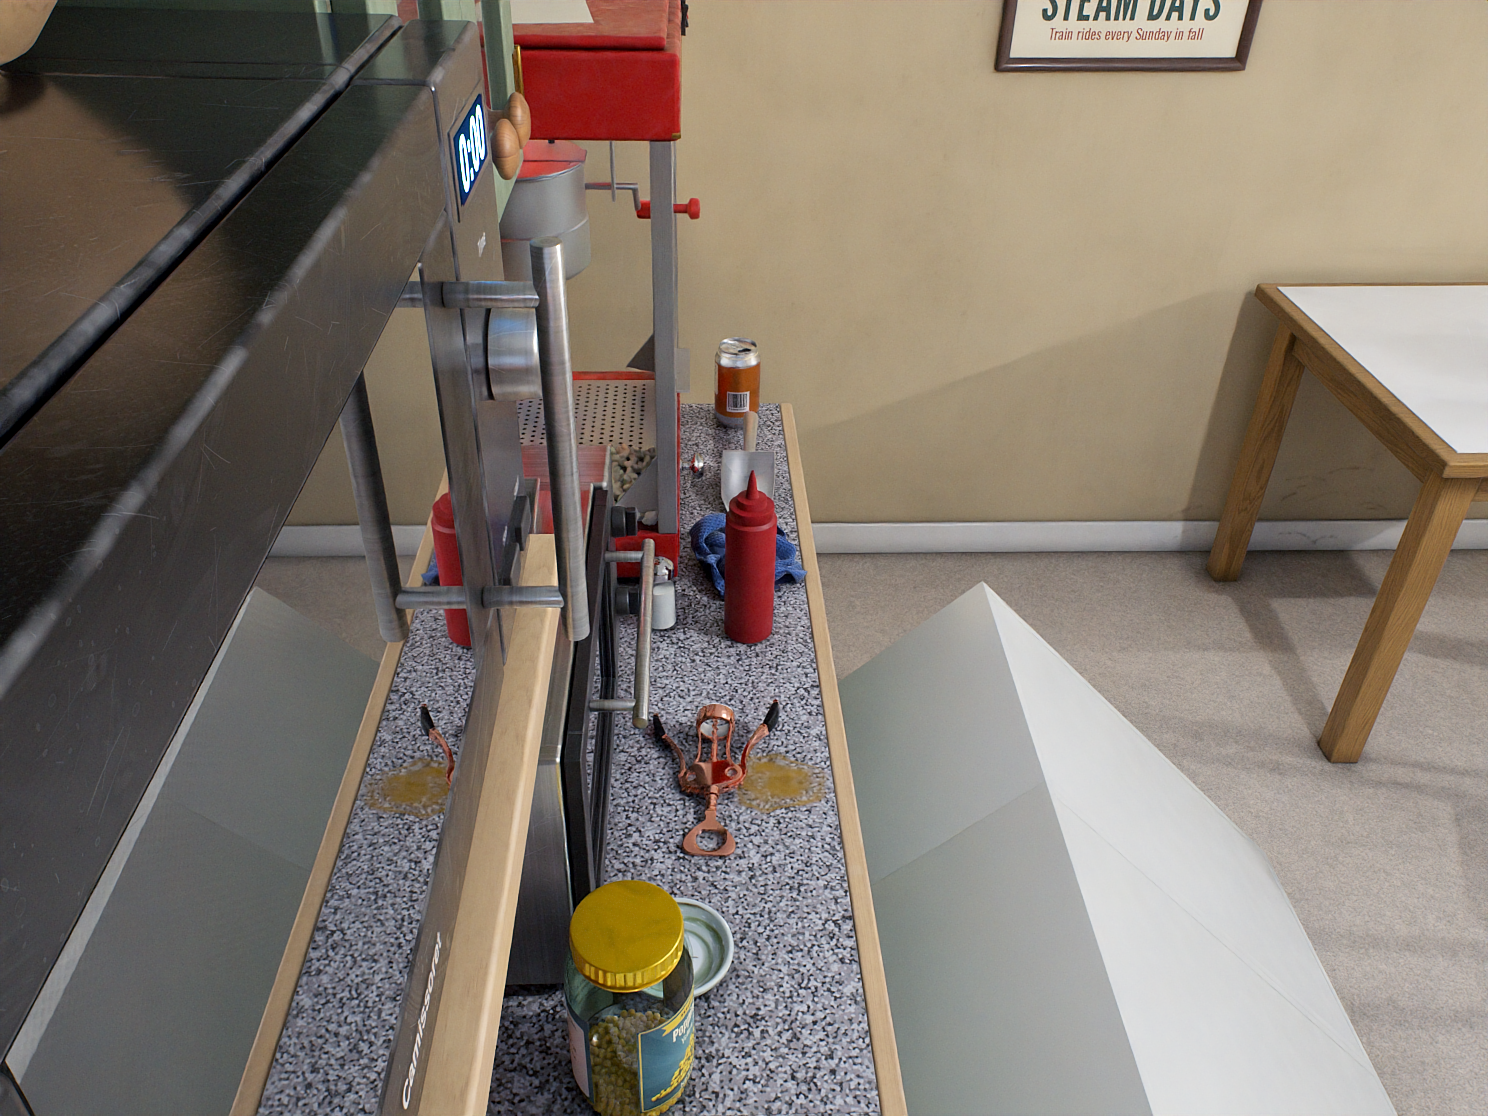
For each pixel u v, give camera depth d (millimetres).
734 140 2488
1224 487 3018
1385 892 2198
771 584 1289
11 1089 156
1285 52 2431
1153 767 1732
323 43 452
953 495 3004
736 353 1665
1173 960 1282
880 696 1637
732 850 1070
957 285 2686
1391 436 2274
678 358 1509
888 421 2878
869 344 2761
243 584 234
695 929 992
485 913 467
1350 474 3009
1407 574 2202
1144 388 2851
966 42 2396
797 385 2814
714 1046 915
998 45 2400
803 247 2624
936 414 2871
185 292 257
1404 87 2479
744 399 1701
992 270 2669
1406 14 2400
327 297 290
